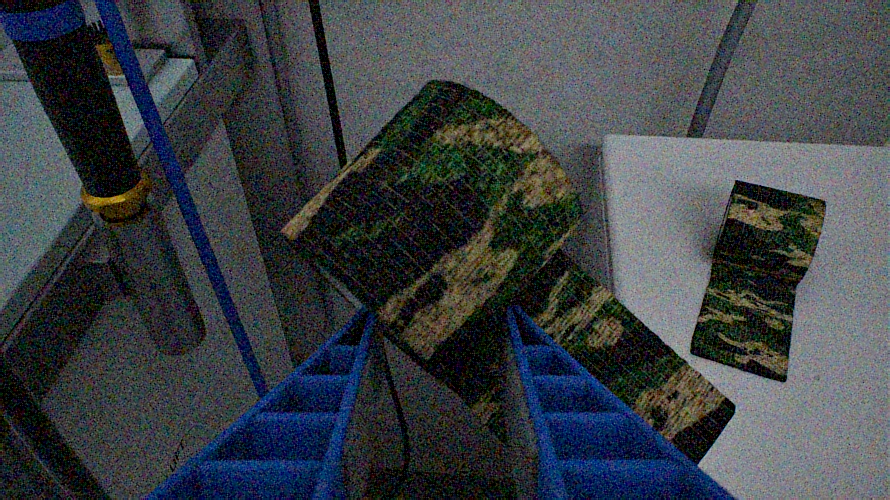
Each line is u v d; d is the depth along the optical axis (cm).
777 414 35.8
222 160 60.3
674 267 43.7
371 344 15.0
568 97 64.5
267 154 73.0
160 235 37.2
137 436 49.0
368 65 64.5
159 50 49.5
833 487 32.8
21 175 40.3
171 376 53.5
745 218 40.5
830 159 51.7
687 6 57.6
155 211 36.6
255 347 70.9
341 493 10.7
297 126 67.1
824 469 33.5
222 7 62.1
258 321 71.3
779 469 33.6
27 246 35.8
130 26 49.3
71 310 37.6
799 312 40.8
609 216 47.9
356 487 11.8
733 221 40.7
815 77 60.6
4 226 37.0
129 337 47.2
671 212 47.6
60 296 36.7
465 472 113.8
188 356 56.1
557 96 64.6
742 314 40.6
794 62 59.9
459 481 116.0
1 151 42.1
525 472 11.7
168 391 53.2
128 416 47.7
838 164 51.2
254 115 69.7
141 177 35.5
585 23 59.5
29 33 28.2
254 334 70.4
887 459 33.8
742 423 35.4
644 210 47.8
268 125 70.4
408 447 87.8
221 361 62.7
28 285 34.5
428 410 102.5
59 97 30.3
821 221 39.5
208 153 57.5
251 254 68.3
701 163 51.6
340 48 63.6
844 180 49.8
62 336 37.0
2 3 27.6
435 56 63.1
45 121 44.4
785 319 40.3
